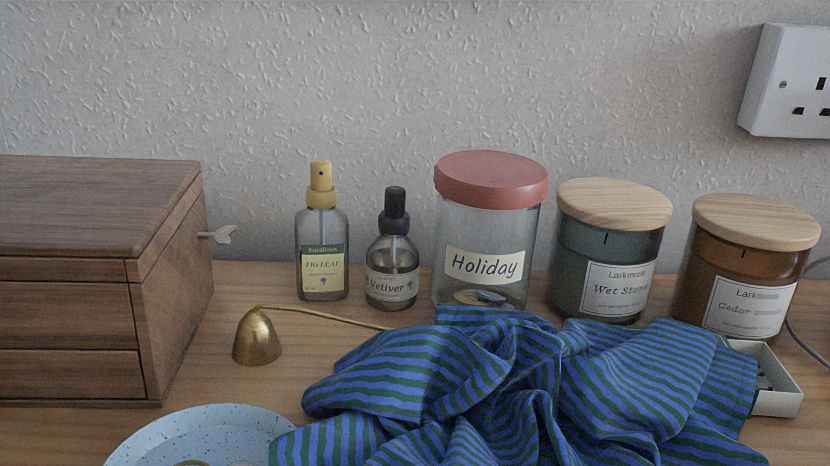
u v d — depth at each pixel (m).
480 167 0.465
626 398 0.360
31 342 0.362
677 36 0.514
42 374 0.372
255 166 0.552
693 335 0.425
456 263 0.465
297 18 0.499
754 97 0.520
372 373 0.366
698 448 0.365
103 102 0.524
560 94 0.532
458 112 0.536
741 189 0.576
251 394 0.405
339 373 0.382
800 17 0.510
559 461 0.339
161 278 0.381
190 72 0.515
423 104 0.532
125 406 0.386
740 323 0.463
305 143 0.544
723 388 0.396
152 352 0.370
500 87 0.528
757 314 0.458
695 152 0.558
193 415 0.364
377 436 0.358
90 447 0.358
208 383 0.412
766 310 0.457
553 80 0.527
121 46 0.504
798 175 0.571
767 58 0.504
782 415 0.408
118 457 0.333
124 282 0.350
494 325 0.405
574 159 0.558
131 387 0.380
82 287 0.348
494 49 0.514
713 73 0.528
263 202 0.567
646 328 0.433
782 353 0.476
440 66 0.519
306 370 0.429
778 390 0.428
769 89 0.502
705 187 0.574
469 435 0.348
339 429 0.346
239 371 0.424
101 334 0.362
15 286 0.346
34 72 0.511
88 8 0.491
